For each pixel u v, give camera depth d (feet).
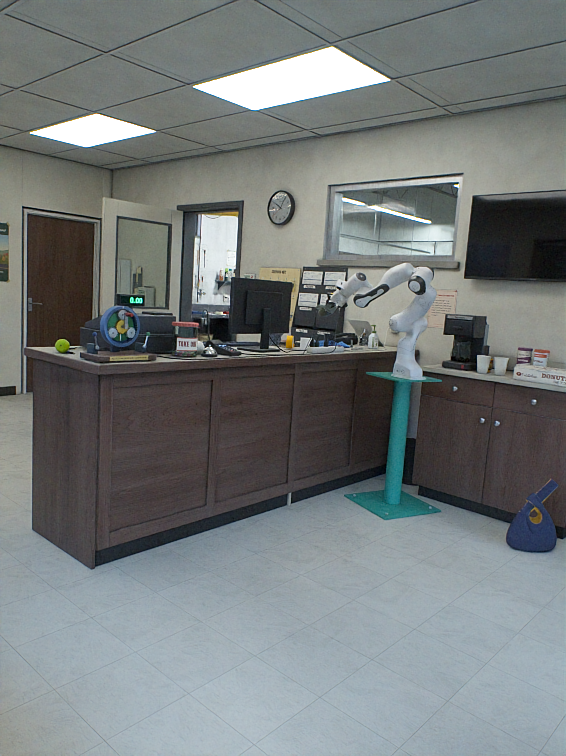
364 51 10.679
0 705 6.032
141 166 22.123
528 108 12.715
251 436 11.068
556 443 11.208
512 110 12.942
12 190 20.756
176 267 20.744
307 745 5.773
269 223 17.956
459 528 11.664
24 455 14.516
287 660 7.092
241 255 18.846
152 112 15.318
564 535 11.506
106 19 10.076
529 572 9.914
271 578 9.103
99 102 14.768
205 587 8.694
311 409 12.276
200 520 10.574
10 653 6.873
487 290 13.553
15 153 20.654
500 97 12.474
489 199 13.139
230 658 7.056
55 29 10.621
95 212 23.150
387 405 14.439
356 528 11.312
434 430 12.902
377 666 7.093
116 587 8.523
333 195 16.479
